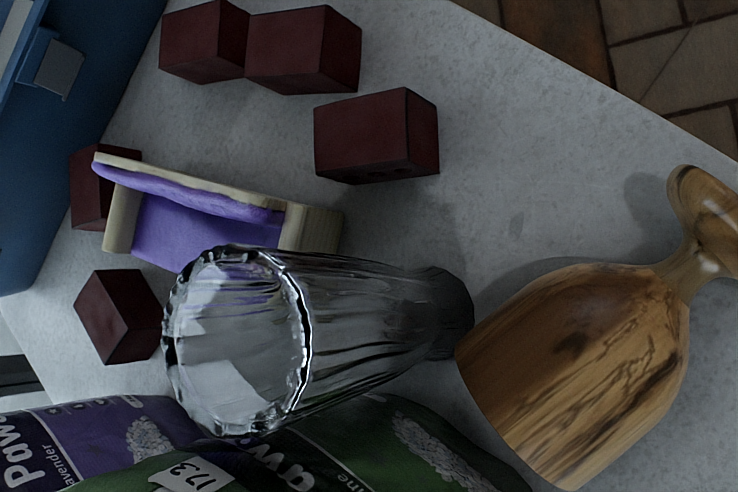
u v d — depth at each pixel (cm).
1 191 54.6
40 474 37.5
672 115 95.2
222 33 45.9
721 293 31.2
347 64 42.9
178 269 47.4
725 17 91.2
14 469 36.9
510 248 37.6
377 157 37.3
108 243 49.0
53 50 47.2
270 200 37.4
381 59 43.5
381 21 43.7
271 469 25.5
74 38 50.6
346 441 30.1
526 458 26.9
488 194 38.6
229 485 23.8
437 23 41.2
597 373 25.7
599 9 102.1
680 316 27.0
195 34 46.9
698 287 27.7
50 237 64.0
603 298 26.8
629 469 33.2
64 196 61.9
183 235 46.5
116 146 55.0
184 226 46.4
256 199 36.4
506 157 38.1
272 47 42.5
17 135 52.2
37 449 39.2
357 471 28.0
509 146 38.0
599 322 26.2
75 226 54.4
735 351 30.7
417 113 37.9
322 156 39.6
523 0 109.6
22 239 60.8
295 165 47.4
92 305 52.3
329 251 43.7
